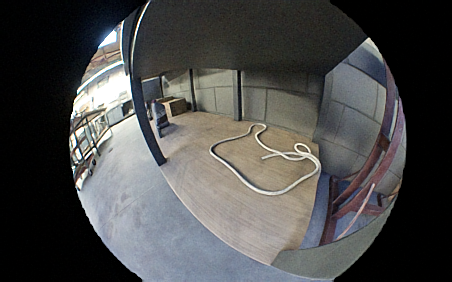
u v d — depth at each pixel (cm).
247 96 64.0
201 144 44.4
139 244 13.3
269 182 26.8
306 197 20.9
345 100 29.0
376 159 11.3
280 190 24.2
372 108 17.3
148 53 7.4
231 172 30.7
